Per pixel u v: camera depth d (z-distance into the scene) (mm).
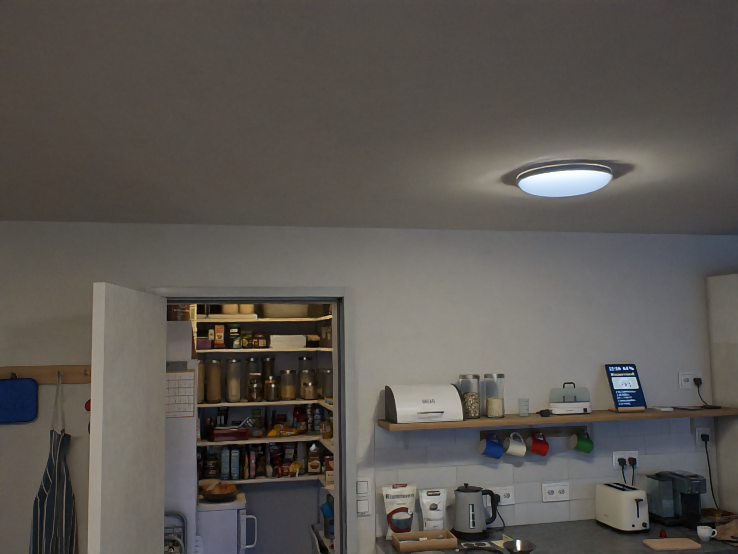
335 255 3445
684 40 1321
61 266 3159
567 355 3670
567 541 3222
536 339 3640
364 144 1994
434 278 3547
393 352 3463
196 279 3285
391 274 3499
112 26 1225
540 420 3364
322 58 1379
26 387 3034
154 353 2942
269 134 1882
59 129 1809
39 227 3154
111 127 1799
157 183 2443
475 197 2775
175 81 1489
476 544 3189
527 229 3627
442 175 2390
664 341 3805
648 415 3495
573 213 3174
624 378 3625
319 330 5243
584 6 1178
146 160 2131
